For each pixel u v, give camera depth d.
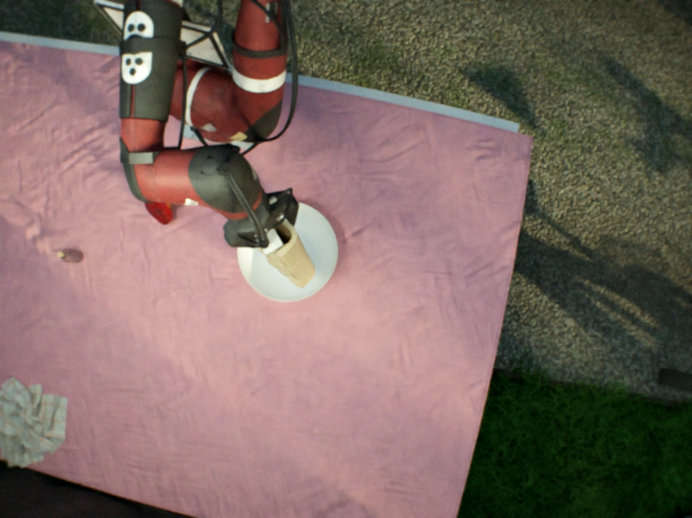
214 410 1.345
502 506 2.103
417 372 1.353
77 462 1.333
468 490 2.093
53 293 1.364
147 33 0.679
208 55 0.940
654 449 2.103
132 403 1.345
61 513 1.166
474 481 2.067
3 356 1.352
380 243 1.374
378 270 1.370
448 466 1.336
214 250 1.372
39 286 1.365
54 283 1.366
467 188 1.384
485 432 2.109
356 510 1.328
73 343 1.355
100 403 1.345
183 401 1.346
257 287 1.285
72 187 1.383
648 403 2.101
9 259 1.370
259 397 1.348
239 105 0.978
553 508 2.094
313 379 1.351
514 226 1.378
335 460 1.337
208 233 1.375
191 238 1.374
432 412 1.346
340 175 1.386
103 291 1.364
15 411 1.321
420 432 1.342
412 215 1.379
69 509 1.195
